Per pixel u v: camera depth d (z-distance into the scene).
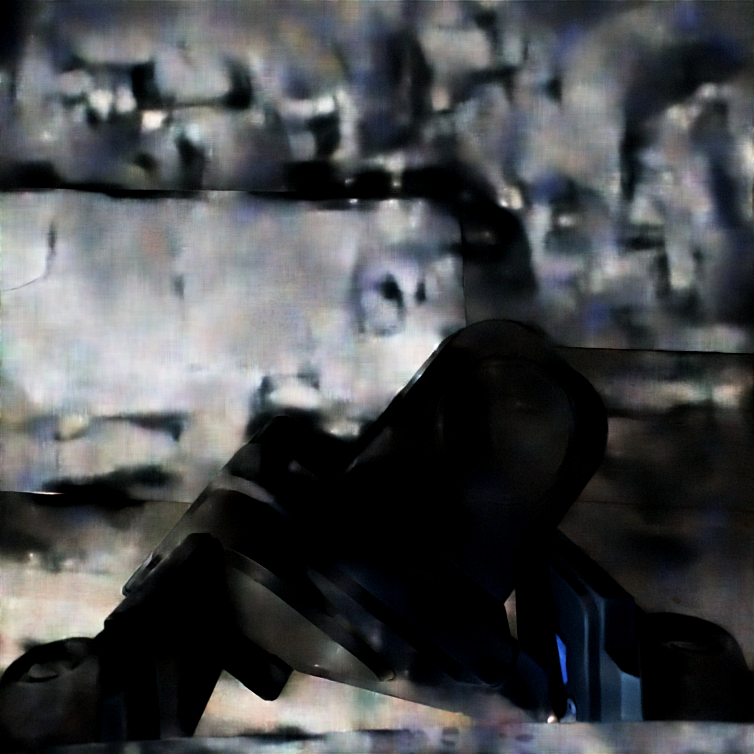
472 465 0.098
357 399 0.324
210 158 0.445
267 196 0.443
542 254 0.508
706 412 0.567
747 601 0.455
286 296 0.371
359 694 0.427
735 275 0.511
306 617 0.109
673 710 0.055
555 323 0.596
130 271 0.394
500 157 0.422
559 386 0.104
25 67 0.390
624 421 0.565
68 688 0.063
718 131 0.389
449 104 0.388
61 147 0.448
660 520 0.500
